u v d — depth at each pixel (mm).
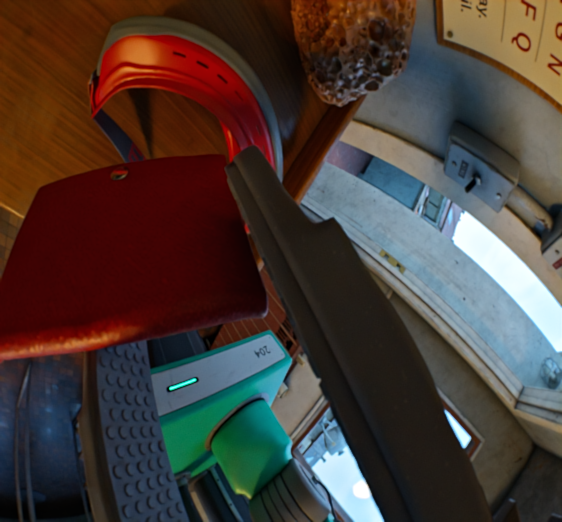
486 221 239
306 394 1236
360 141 408
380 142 359
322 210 1353
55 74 53
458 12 81
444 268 925
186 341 670
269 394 402
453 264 898
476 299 783
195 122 143
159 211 63
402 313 1060
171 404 231
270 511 238
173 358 596
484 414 640
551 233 104
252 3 114
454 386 791
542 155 87
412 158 316
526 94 71
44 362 698
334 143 215
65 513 1017
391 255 1046
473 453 609
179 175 75
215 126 156
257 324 1392
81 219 51
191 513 264
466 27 86
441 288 915
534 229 146
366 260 1119
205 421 273
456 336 760
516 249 197
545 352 435
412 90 217
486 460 546
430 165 288
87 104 80
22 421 570
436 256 965
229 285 57
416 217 1075
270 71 160
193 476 372
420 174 327
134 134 115
